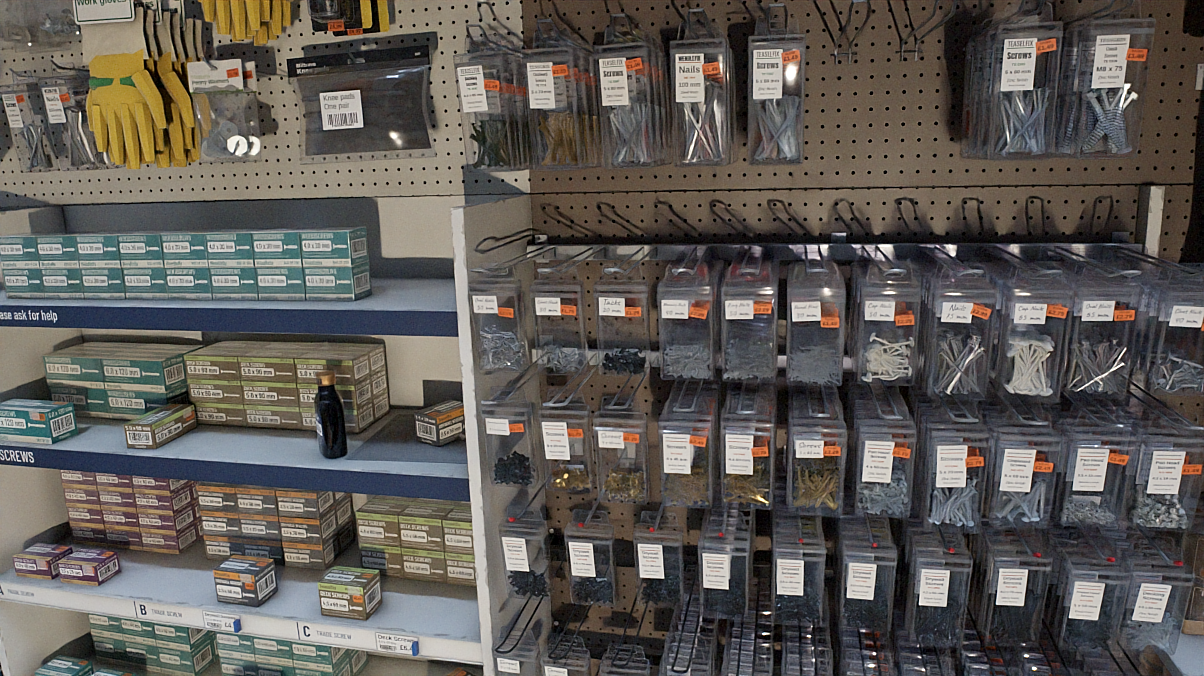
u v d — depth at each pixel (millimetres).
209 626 1393
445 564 1449
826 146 1300
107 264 1351
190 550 1601
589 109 1371
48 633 1621
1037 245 1205
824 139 1299
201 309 1264
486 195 1442
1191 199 1199
